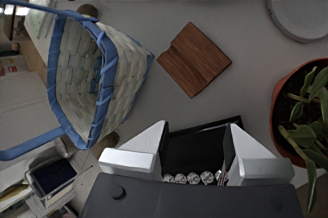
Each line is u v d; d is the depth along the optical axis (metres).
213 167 0.237
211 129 0.222
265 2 0.161
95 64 0.274
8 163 1.014
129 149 0.086
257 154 0.078
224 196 0.056
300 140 0.090
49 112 1.679
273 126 0.134
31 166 1.329
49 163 1.643
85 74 0.277
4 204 1.220
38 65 1.875
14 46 2.010
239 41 0.192
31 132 1.364
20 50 2.173
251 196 0.054
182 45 0.192
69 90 0.270
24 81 1.662
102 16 0.274
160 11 0.225
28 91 1.627
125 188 0.061
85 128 0.254
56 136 0.220
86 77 0.283
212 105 0.233
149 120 0.291
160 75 0.256
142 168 0.072
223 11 0.188
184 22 0.216
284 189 0.054
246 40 0.188
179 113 0.260
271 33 0.170
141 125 0.302
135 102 0.293
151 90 0.271
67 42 0.212
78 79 0.271
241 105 0.215
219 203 0.054
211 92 0.229
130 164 0.074
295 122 0.123
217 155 0.228
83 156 1.851
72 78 0.262
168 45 0.236
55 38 0.191
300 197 0.847
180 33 0.189
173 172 0.274
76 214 2.990
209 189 0.059
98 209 0.053
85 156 1.825
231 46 0.198
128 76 0.186
